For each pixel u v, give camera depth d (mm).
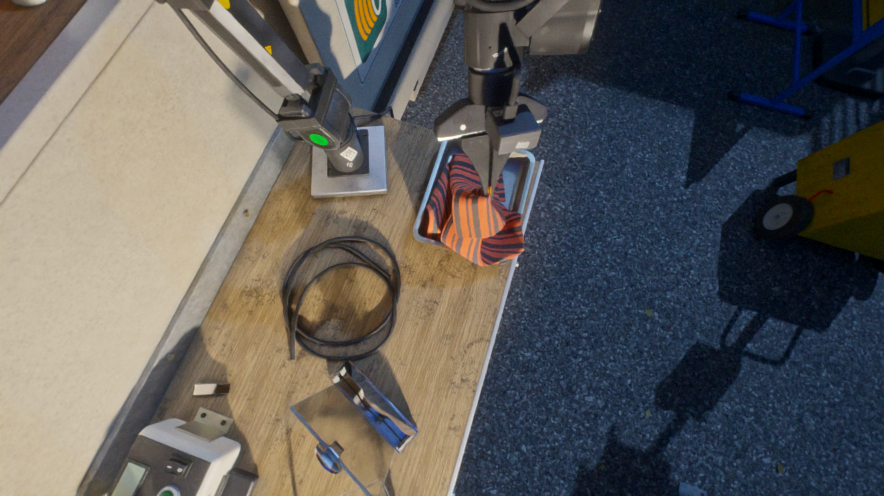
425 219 570
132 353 439
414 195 596
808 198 1368
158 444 427
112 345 408
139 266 410
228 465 454
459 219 461
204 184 465
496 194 582
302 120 418
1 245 282
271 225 577
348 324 533
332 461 301
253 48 343
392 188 599
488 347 526
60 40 296
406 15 852
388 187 599
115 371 423
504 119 287
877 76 1710
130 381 450
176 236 448
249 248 565
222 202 509
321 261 560
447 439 489
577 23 253
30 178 286
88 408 404
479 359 521
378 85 820
